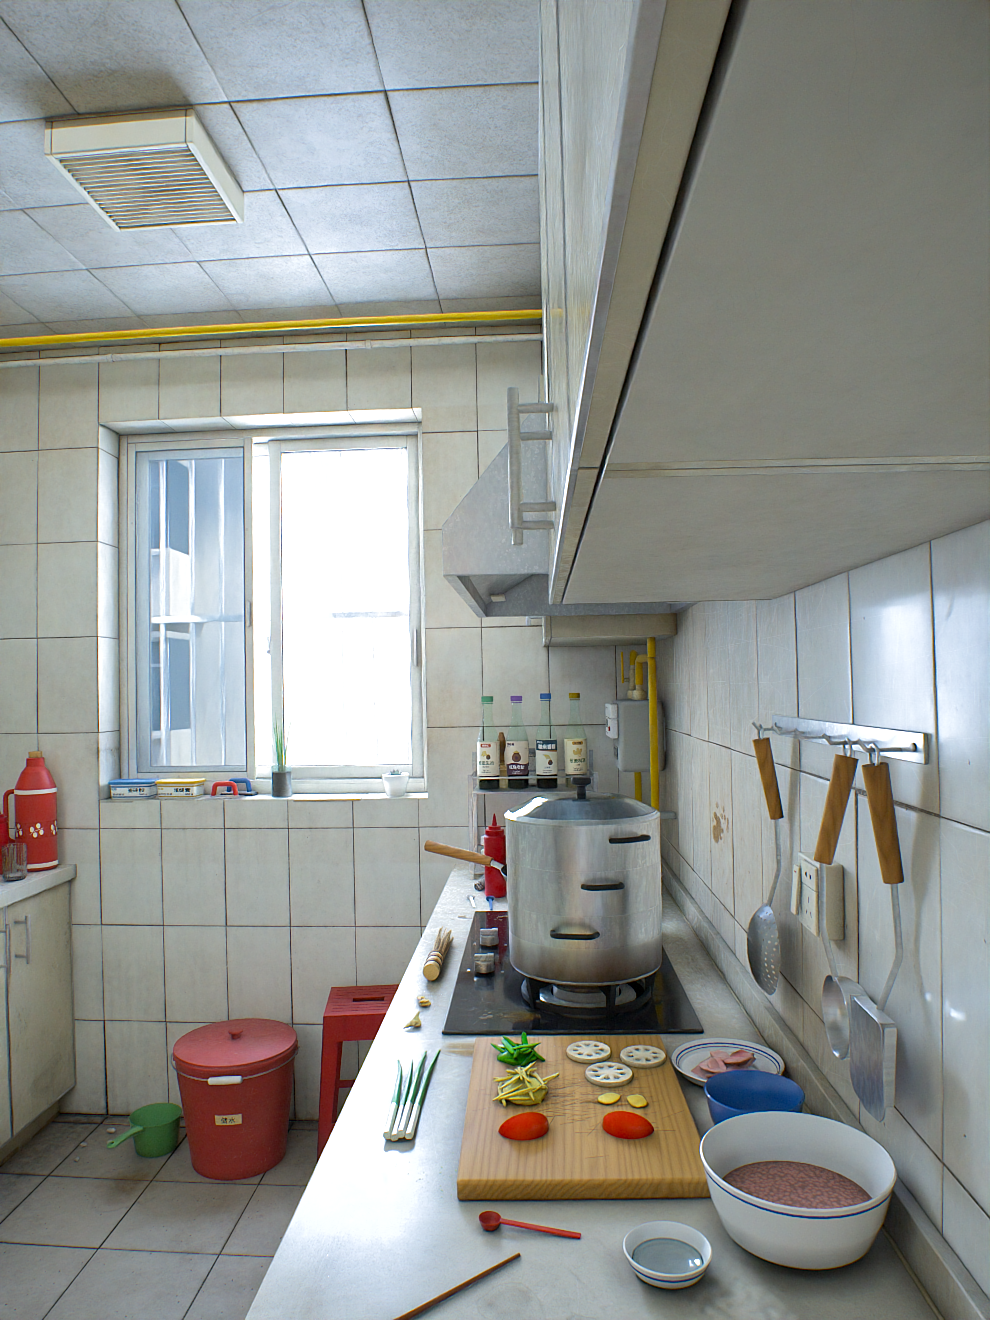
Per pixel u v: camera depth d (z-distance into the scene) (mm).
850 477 499
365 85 1563
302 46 1456
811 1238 723
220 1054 2323
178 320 2564
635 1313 706
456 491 2662
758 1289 729
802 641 1113
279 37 1432
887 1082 755
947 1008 718
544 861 1364
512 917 1431
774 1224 732
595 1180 875
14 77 1494
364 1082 1158
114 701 2807
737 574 946
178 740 2828
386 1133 999
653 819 1402
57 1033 2573
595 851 1344
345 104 1615
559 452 667
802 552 791
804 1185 826
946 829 719
